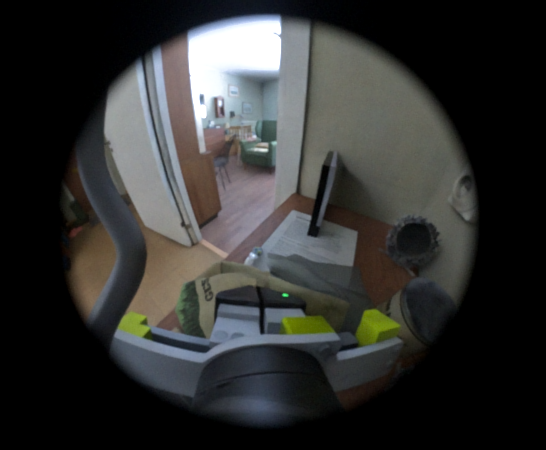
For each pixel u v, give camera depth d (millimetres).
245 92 3824
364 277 221
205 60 2087
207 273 198
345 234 307
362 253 264
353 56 191
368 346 54
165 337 57
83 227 1436
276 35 1367
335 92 260
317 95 283
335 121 300
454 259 145
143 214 1332
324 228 322
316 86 271
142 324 58
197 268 1122
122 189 2185
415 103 183
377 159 296
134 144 754
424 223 187
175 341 58
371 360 50
